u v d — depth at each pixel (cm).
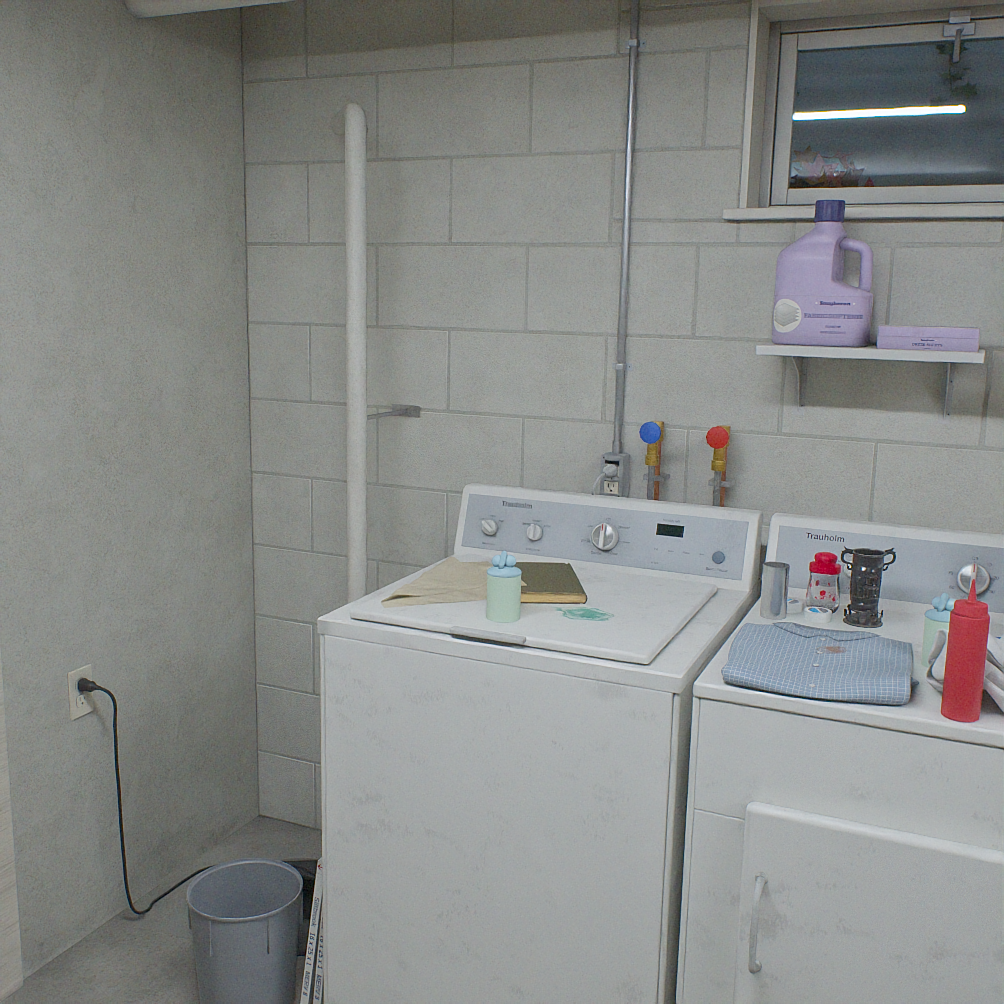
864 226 223.6
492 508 248.3
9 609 225.7
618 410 249.1
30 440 226.5
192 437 273.5
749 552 224.8
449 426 270.0
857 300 212.0
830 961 165.9
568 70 243.4
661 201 239.7
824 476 235.0
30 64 217.6
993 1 217.0
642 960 184.1
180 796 282.5
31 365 224.9
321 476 287.9
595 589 215.2
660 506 234.0
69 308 232.8
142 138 247.9
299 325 283.3
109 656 253.8
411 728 195.6
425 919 201.2
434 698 192.5
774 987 170.3
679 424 246.2
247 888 239.9
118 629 255.7
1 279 216.1
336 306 277.7
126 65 241.3
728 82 229.8
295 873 235.0
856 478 232.3
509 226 255.0
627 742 178.7
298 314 282.7
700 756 172.2
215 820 297.3
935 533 211.8
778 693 166.1
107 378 244.9
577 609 201.0
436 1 253.4
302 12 267.9
